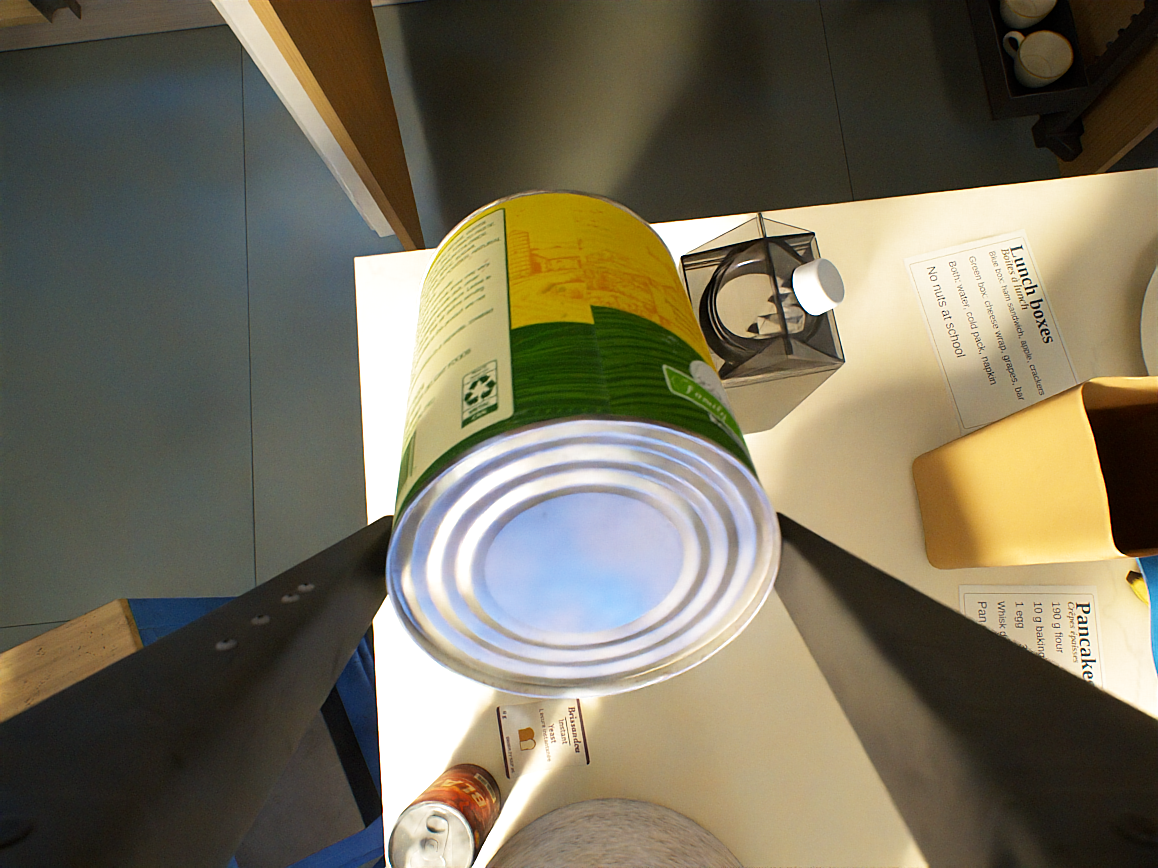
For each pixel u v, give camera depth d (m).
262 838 1.262
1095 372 0.661
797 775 0.618
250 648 0.114
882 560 0.643
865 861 0.605
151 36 1.806
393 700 0.640
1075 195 0.688
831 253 0.689
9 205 1.748
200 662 0.110
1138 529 0.599
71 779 0.083
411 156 1.727
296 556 1.589
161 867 0.082
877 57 1.721
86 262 1.717
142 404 1.657
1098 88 1.346
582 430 0.146
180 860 0.086
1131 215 0.683
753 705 0.628
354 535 0.169
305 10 1.018
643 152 1.706
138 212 1.732
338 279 1.686
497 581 0.167
